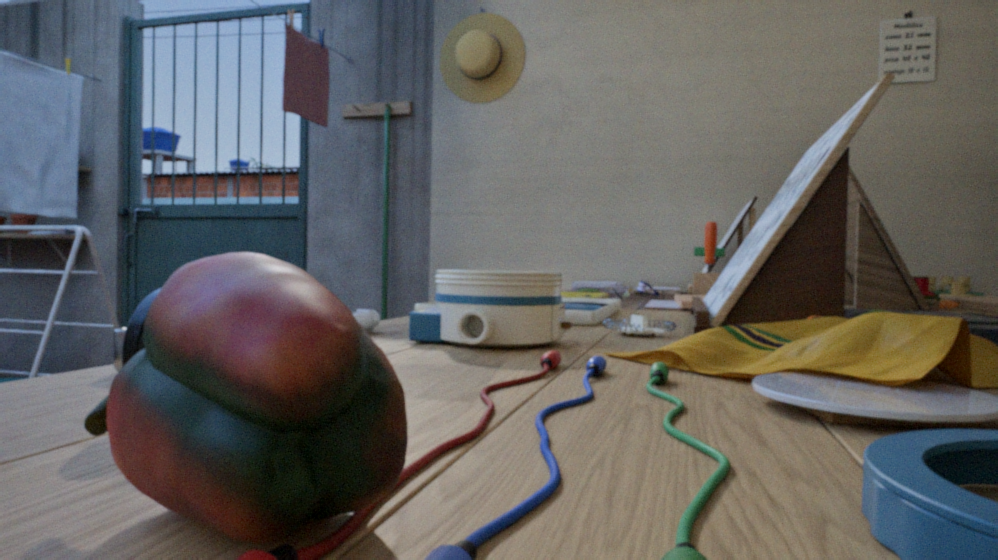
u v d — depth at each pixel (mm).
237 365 149
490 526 180
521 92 2529
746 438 294
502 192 2555
